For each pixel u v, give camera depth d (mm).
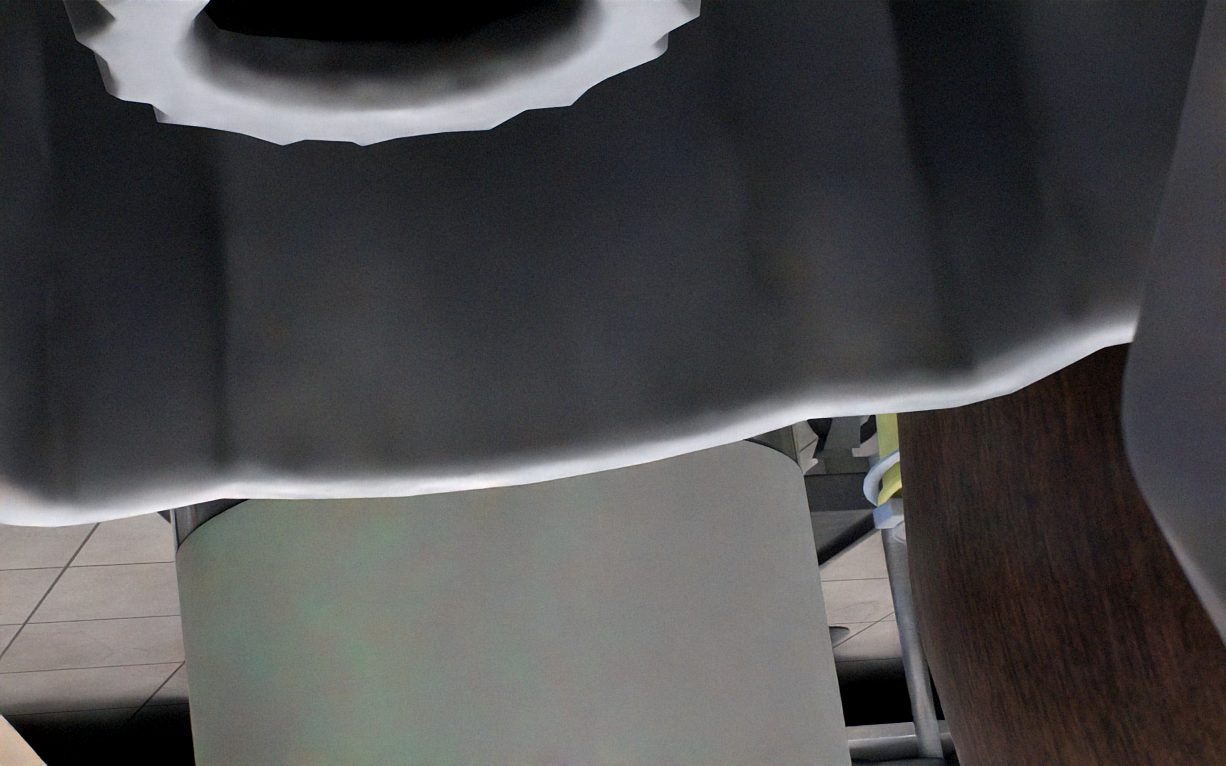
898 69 337
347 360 338
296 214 339
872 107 336
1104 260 317
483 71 232
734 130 334
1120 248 317
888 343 332
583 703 1038
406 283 342
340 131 235
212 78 224
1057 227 319
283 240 337
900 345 332
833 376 330
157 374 333
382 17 242
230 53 226
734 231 333
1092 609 346
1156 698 340
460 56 233
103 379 334
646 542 1065
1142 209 317
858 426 3736
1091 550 346
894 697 5945
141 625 4530
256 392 333
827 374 330
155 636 4608
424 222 343
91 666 4734
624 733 1039
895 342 332
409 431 339
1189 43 317
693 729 1049
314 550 1069
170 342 333
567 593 1049
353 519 1064
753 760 1060
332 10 241
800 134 334
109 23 212
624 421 339
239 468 330
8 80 336
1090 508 346
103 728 5180
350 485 338
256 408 332
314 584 1066
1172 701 338
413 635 1047
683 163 337
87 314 335
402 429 339
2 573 4140
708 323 335
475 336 342
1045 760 355
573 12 226
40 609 4354
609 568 1056
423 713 1039
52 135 338
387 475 339
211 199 334
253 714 1077
